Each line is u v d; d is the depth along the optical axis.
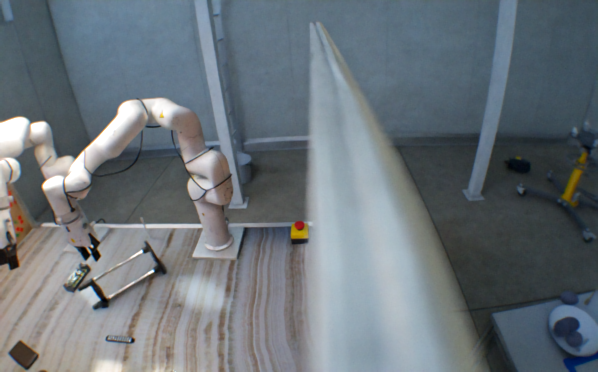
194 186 1.073
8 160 0.706
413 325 0.064
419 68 3.322
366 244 0.097
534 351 0.853
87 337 0.887
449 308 0.066
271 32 3.237
